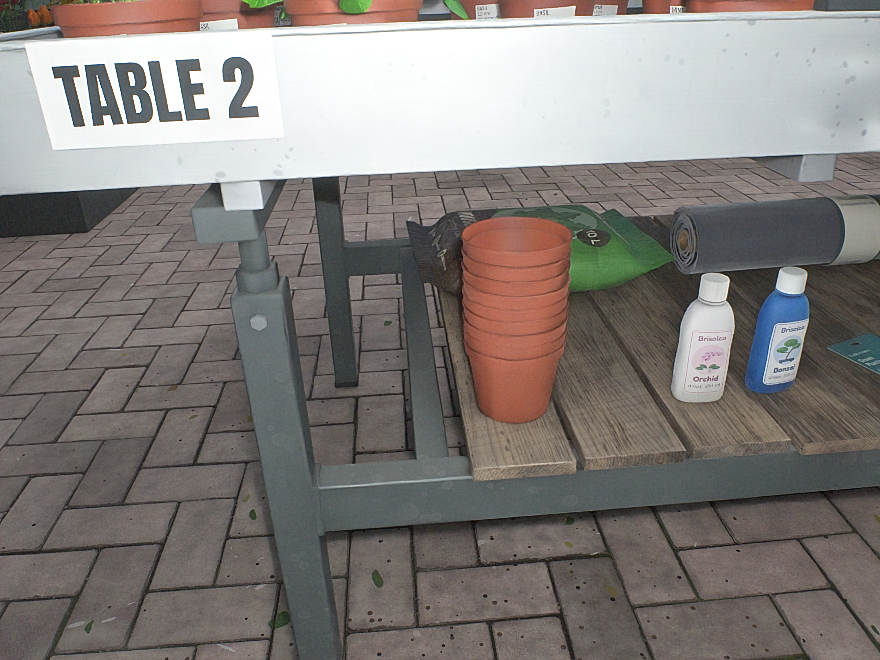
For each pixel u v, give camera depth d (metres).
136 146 0.471
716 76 0.479
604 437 0.778
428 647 0.945
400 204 2.847
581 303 1.098
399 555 1.100
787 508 1.165
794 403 0.825
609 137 0.493
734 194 2.834
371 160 0.488
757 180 3.019
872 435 0.763
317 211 1.373
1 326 1.912
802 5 0.570
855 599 0.990
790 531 1.117
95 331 1.872
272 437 0.703
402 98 0.470
